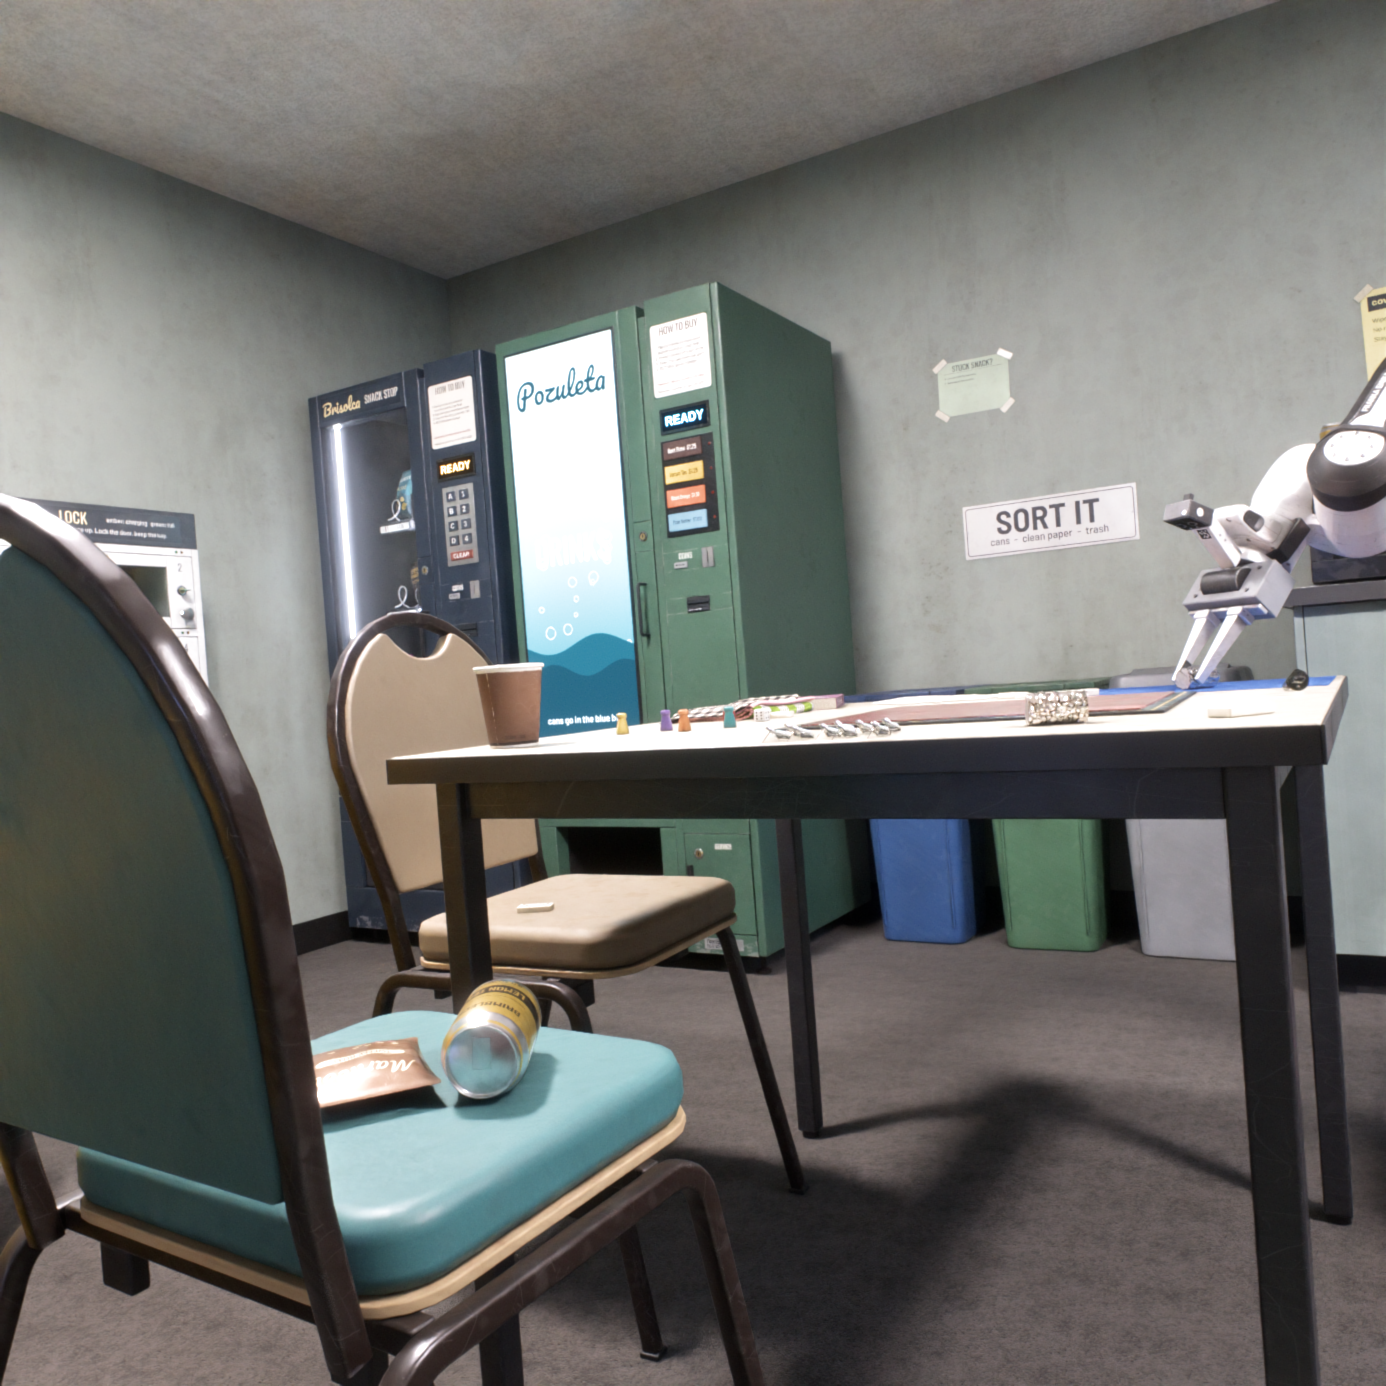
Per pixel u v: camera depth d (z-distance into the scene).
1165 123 3.061
